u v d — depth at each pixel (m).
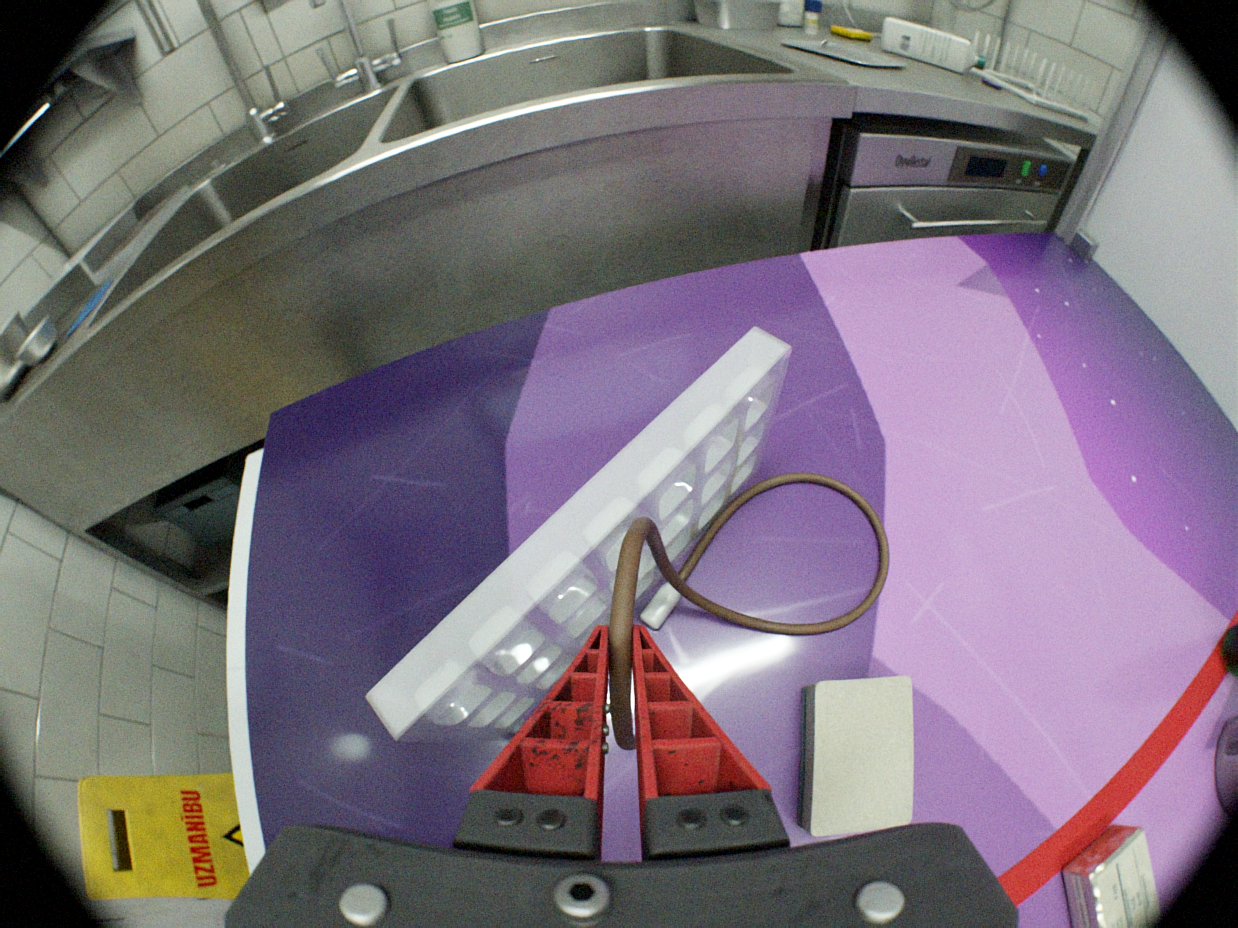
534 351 0.446
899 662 0.271
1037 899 0.153
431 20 0.593
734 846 0.052
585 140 0.405
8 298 0.376
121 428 0.436
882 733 0.220
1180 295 0.357
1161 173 0.305
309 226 0.371
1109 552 0.277
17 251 0.381
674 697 0.107
